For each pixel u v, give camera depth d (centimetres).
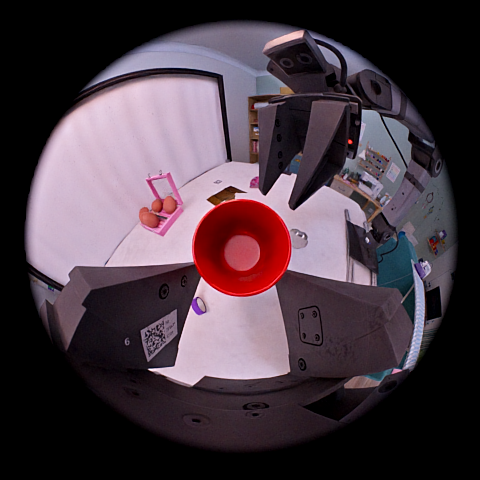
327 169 7.0
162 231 33.6
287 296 6.3
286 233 8.5
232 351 15.1
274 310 20.2
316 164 5.1
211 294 23.1
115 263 27.8
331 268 24.0
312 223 34.0
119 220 31.2
